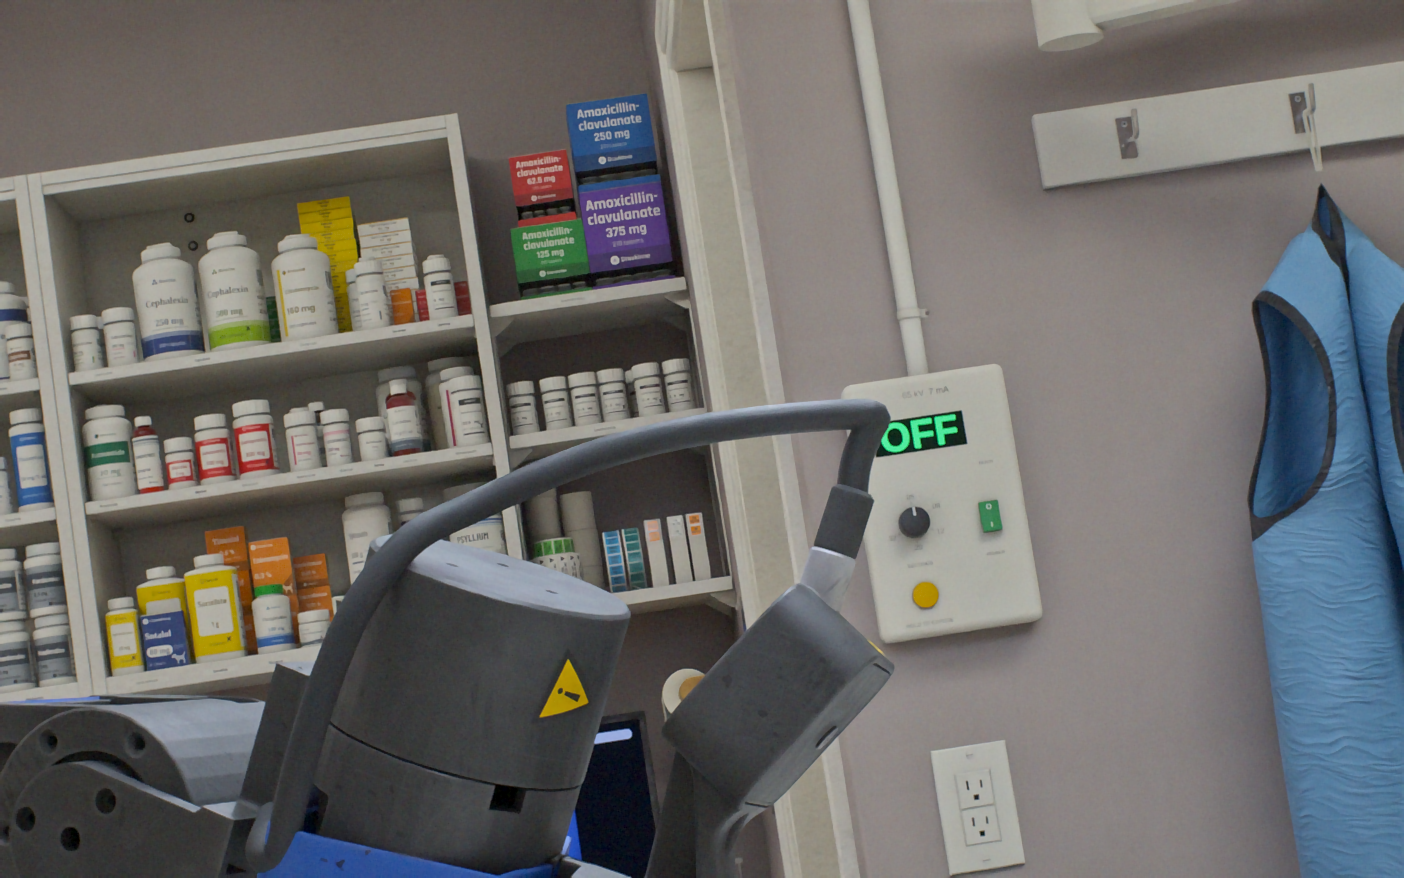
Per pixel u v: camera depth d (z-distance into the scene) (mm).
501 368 4620
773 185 2774
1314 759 2605
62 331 4320
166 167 4339
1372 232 2786
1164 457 2754
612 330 4633
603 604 675
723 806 661
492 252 4642
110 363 4327
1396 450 2611
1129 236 2778
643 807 4365
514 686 650
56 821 683
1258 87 2783
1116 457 2753
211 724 705
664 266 4458
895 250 2753
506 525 4290
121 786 676
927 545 2699
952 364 2758
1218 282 2776
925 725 2717
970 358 2760
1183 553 2744
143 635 4266
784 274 2764
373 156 4474
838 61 2790
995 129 2787
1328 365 2624
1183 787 2718
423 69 4674
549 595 666
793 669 654
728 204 3835
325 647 648
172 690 4341
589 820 4362
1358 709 2592
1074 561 2740
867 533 2702
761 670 655
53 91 4651
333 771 661
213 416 4319
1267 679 2732
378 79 4670
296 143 4348
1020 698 2723
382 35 4678
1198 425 2759
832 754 2795
